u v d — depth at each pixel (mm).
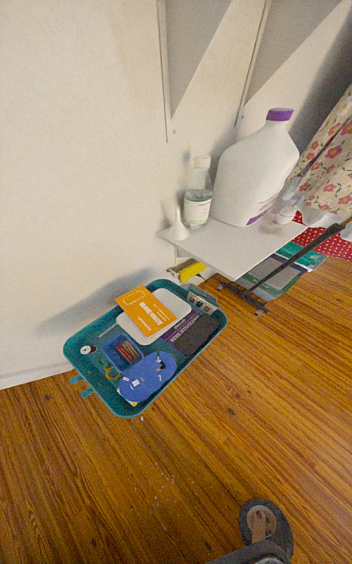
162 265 655
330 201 511
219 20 151
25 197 222
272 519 616
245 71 267
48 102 172
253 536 565
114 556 625
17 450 801
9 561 622
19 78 151
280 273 937
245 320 1179
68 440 819
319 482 726
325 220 644
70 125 195
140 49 182
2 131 169
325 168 478
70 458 782
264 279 853
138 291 479
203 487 722
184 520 671
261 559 473
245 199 378
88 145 220
